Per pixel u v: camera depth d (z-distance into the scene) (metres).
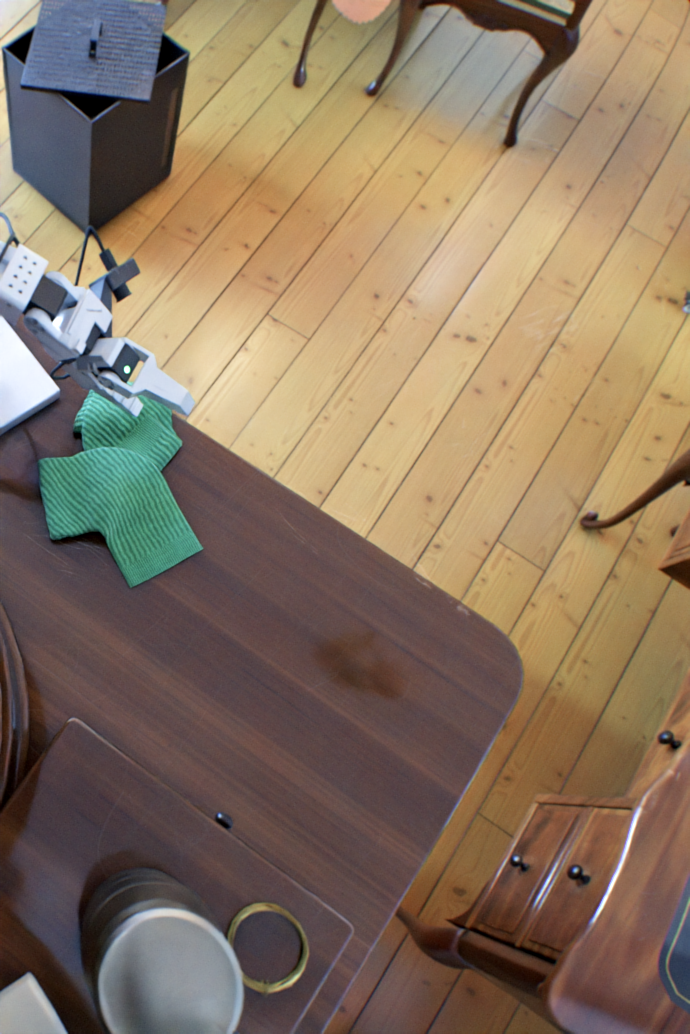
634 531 1.857
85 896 0.580
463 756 0.707
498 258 2.086
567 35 1.842
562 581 1.825
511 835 1.665
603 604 1.807
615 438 1.928
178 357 2.013
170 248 2.110
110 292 0.638
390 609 0.747
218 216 2.138
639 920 0.924
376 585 0.754
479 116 2.229
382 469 1.914
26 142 2.015
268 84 2.273
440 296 2.054
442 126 2.219
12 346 0.815
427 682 0.727
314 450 1.932
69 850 0.590
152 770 0.709
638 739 1.717
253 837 0.691
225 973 0.418
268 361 2.005
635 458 1.912
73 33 1.788
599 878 1.010
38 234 2.131
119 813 0.597
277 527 0.773
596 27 2.336
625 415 1.946
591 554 1.843
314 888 0.677
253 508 0.779
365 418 1.955
